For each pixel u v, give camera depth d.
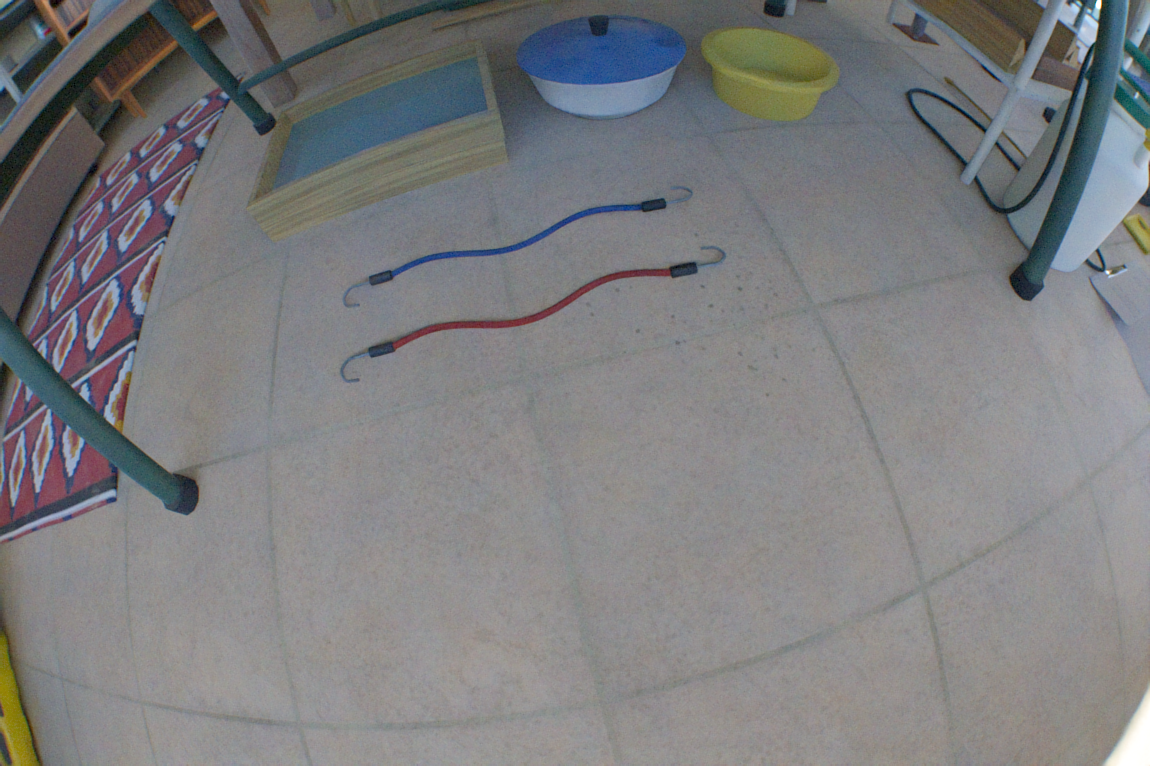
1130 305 0.434
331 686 0.381
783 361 0.476
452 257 0.568
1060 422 0.405
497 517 0.441
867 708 0.330
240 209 0.692
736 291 0.514
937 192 0.561
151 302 0.636
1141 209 0.542
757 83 0.561
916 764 0.292
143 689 0.368
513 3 0.870
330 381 0.518
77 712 0.335
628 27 0.582
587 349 0.502
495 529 0.436
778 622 0.377
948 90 0.685
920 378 0.452
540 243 0.565
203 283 0.626
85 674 0.367
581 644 0.388
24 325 0.754
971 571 0.364
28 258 0.735
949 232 0.529
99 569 0.440
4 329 0.204
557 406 0.480
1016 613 0.334
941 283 0.497
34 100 0.102
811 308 0.498
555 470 0.454
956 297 0.488
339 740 0.356
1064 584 0.330
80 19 0.595
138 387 0.560
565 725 0.358
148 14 0.953
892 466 0.420
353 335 0.541
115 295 0.665
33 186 0.707
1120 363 0.418
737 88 0.608
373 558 0.433
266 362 0.542
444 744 0.355
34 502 0.492
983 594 0.351
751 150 0.608
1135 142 0.248
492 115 0.556
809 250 0.530
